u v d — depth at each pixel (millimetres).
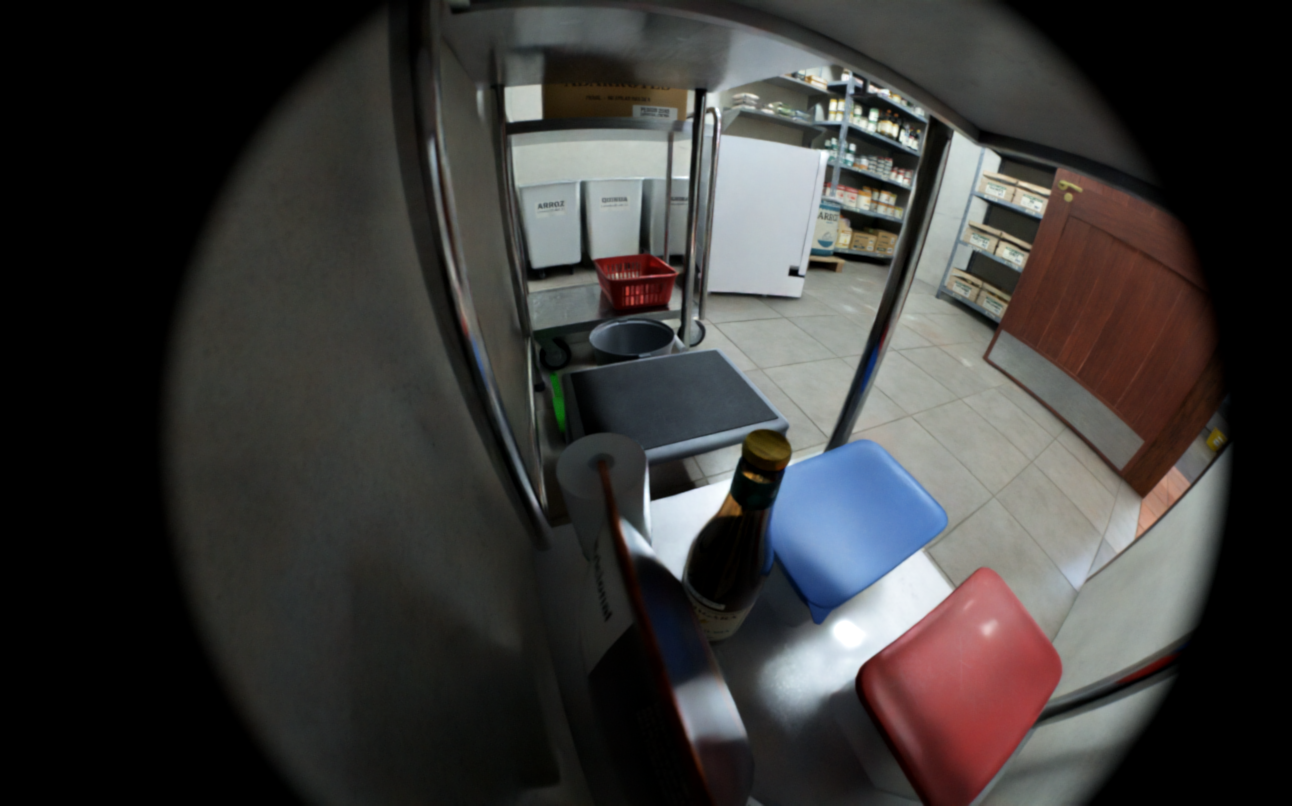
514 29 245
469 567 266
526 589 446
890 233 2944
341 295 131
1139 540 422
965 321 2098
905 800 215
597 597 133
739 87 1894
